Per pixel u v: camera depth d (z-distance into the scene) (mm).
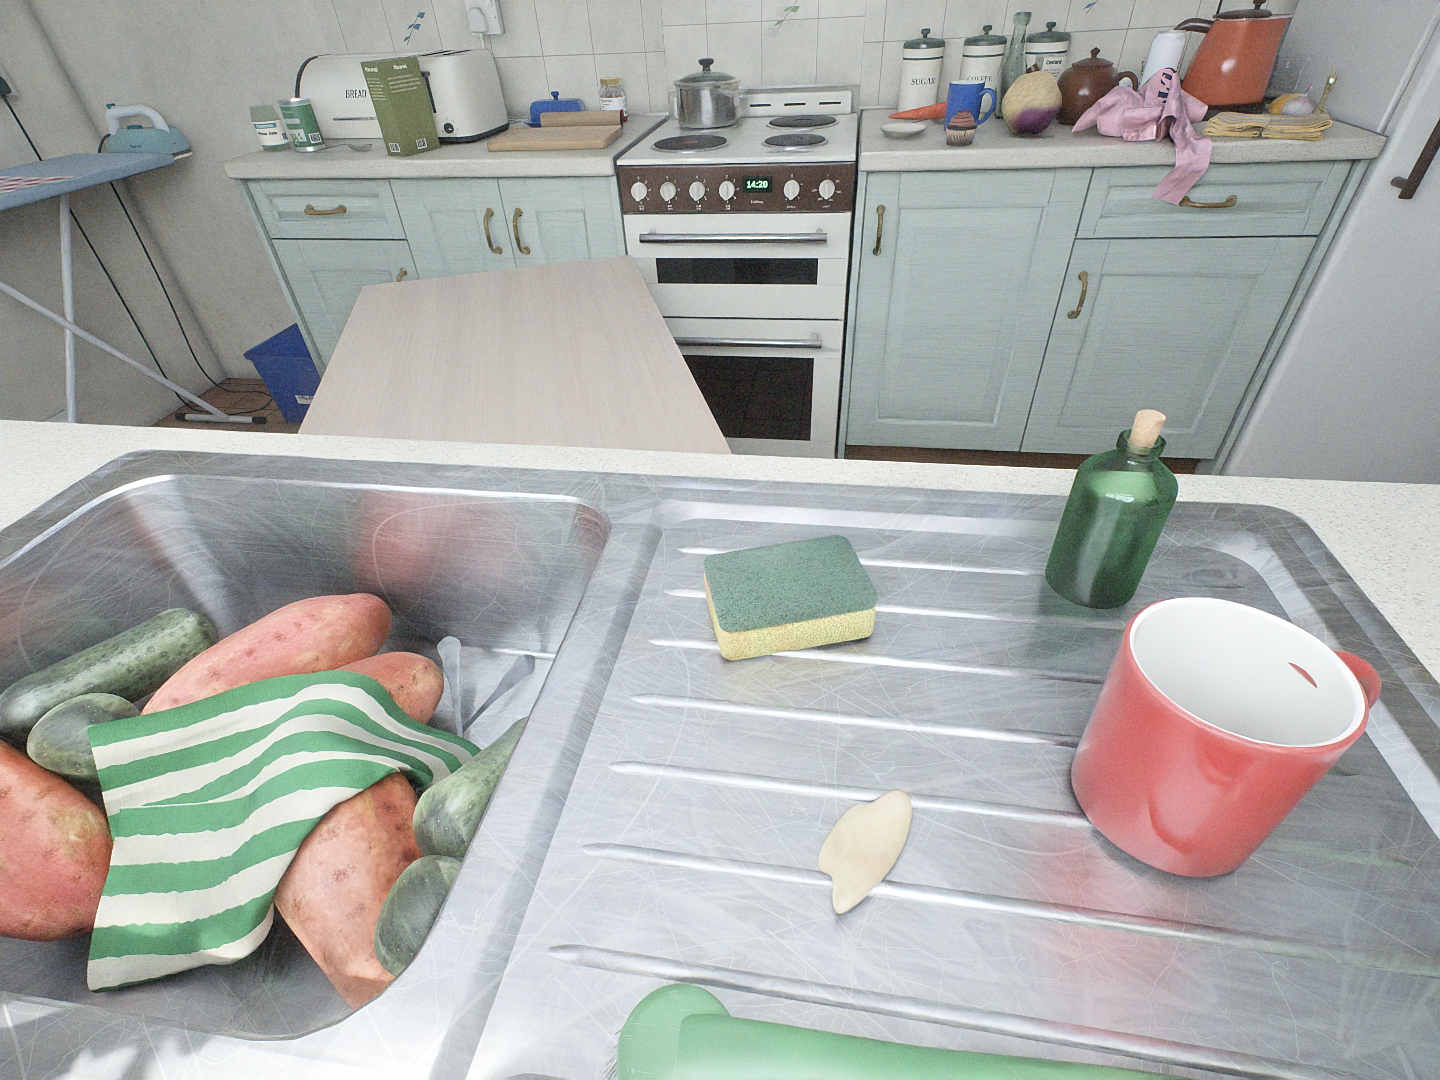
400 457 615
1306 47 1692
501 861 323
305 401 2555
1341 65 1566
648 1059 235
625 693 404
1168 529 488
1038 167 1523
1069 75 1619
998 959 288
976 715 382
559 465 594
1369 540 473
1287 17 1524
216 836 462
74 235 2366
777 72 1997
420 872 358
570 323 1348
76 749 460
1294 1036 265
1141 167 1521
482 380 1167
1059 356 1795
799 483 549
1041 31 1854
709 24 1954
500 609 633
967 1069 233
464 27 2051
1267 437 1804
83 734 462
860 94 1998
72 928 454
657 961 291
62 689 512
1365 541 473
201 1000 443
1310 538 471
